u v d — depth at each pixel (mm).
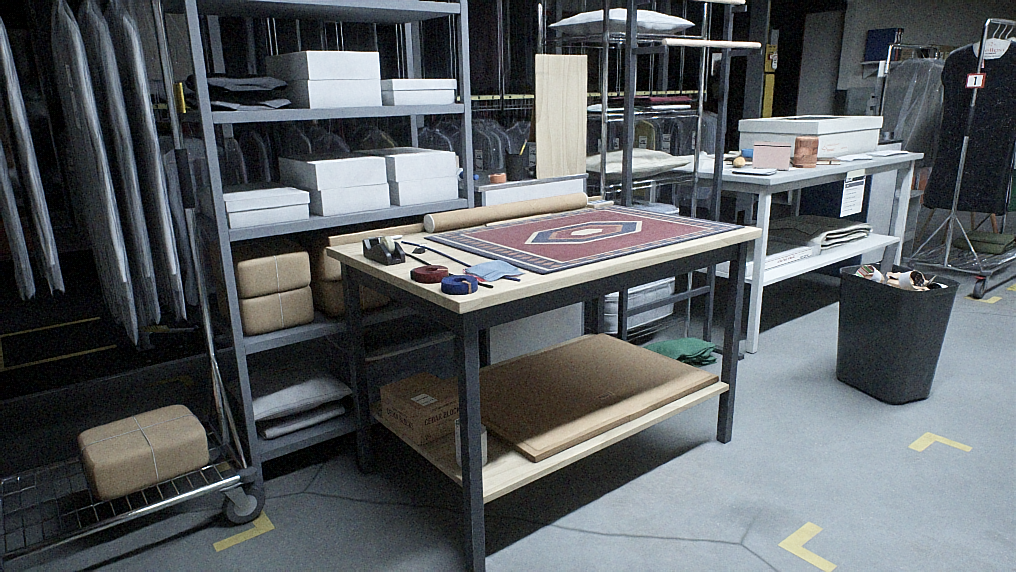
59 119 7454
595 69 12178
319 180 2133
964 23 7858
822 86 6826
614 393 2263
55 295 4461
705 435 2506
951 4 7540
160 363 3280
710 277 3225
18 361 3350
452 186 2444
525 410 2158
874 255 4480
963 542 1897
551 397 2244
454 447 1992
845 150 3831
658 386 2310
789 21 11750
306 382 2343
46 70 4229
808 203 4574
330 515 2077
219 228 1942
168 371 3190
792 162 3491
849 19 6390
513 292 1617
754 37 5892
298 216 2112
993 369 3026
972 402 2720
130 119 1737
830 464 2299
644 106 3019
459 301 1528
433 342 2538
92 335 3695
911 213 4895
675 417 2647
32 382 3098
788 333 3514
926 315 2587
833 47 6667
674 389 2285
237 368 2069
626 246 1998
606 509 2079
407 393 2078
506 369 2476
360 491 2199
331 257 2081
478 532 1759
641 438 2494
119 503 2161
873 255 4471
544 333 2845
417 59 4545
